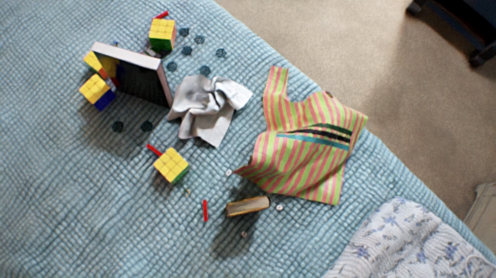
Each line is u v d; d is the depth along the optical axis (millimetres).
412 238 785
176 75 854
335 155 775
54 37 856
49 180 762
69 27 866
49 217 735
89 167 784
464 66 1708
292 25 1665
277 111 820
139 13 890
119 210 762
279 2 1692
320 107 775
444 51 1717
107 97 795
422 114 1611
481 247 819
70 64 840
